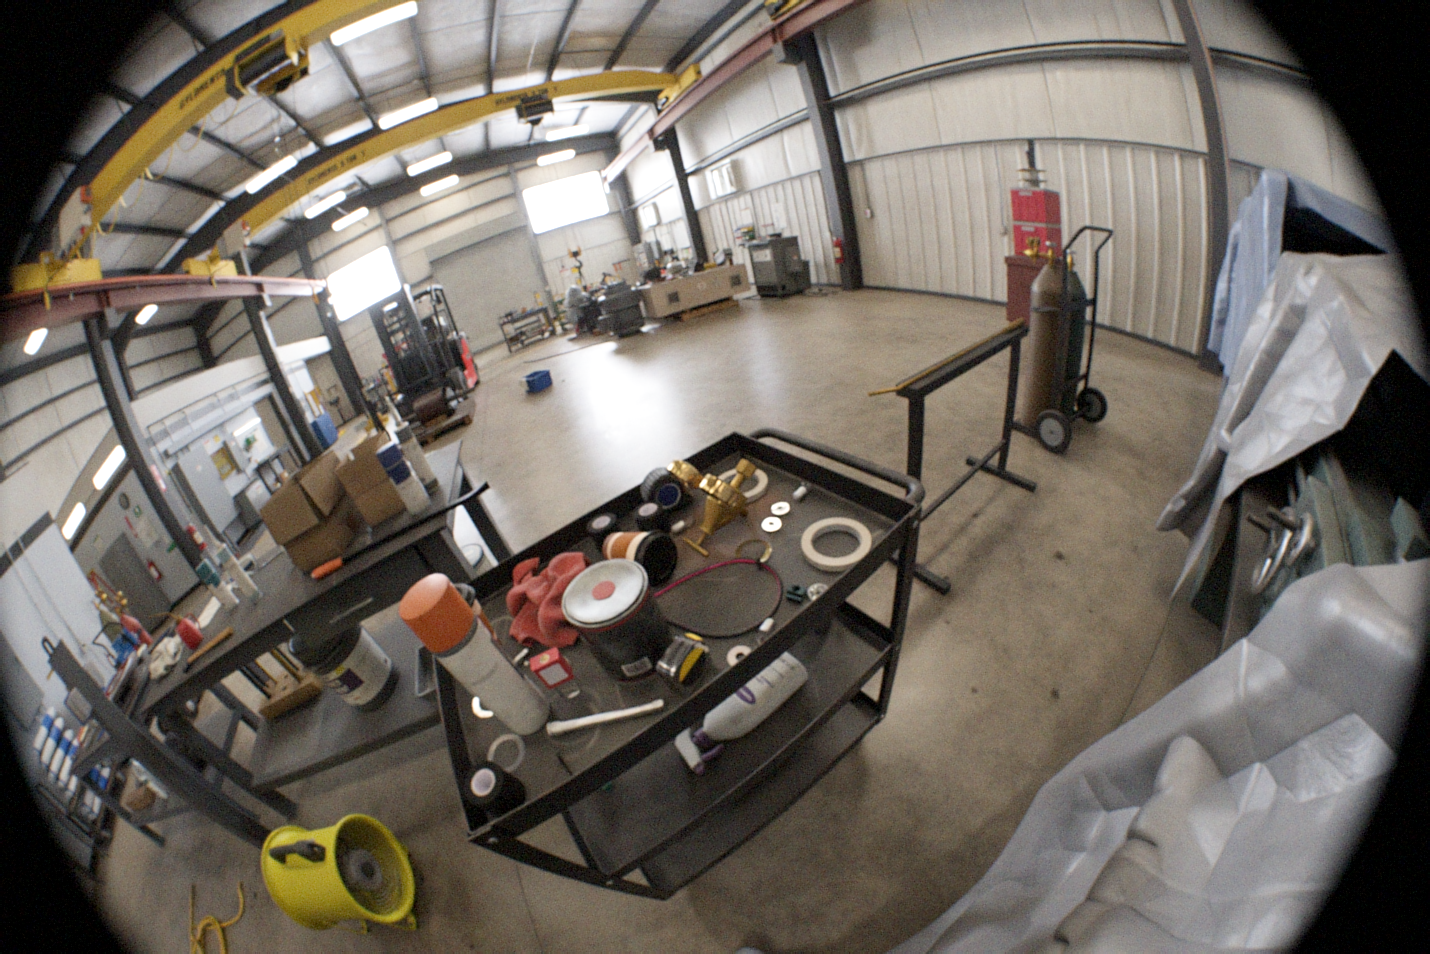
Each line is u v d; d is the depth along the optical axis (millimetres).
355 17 1269
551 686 460
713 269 7054
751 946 648
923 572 1469
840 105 4994
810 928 660
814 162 6253
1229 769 166
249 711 1196
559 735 445
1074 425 2039
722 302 7435
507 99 5422
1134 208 2260
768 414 3023
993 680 1071
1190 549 891
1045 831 514
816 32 4183
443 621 342
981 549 1520
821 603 499
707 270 7110
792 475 808
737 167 8115
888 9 2989
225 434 4622
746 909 736
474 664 374
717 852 766
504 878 848
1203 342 2082
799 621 484
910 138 4412
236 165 3190
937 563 1533
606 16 4687
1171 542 1144
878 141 4903
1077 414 1904
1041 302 1634
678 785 654
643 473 2700
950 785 866
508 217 11879
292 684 1167
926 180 4567
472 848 929
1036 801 653
